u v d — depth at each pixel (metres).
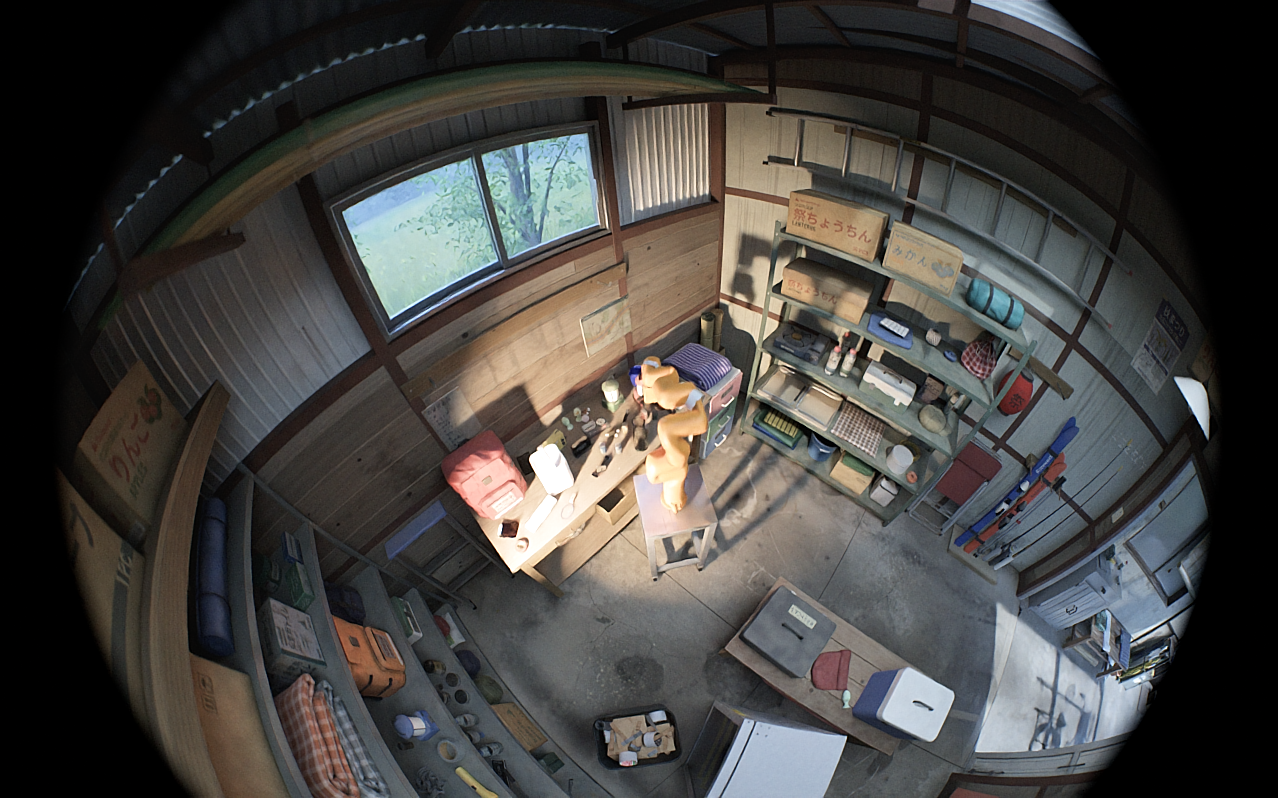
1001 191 0.674
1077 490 0.852
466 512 1.775
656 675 1.628
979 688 0.981
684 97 0.919
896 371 1.843
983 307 0.932
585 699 1.539
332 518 1.095
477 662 1.557
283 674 0.405
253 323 0.611
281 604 0.549
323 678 0.522
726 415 2.536
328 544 1.109
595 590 2.031
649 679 1.614
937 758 0.764
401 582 1.492
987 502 1.595
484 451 1.358
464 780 0.623
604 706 1.507
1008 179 0.622
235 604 0.343
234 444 0.666
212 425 0.426
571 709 1.493
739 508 2.354
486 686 1.378
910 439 1.998
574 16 0.665
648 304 2.069
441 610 1.831
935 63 0.475
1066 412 0.858
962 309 0.997
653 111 1.330
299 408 0.860
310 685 0.427
